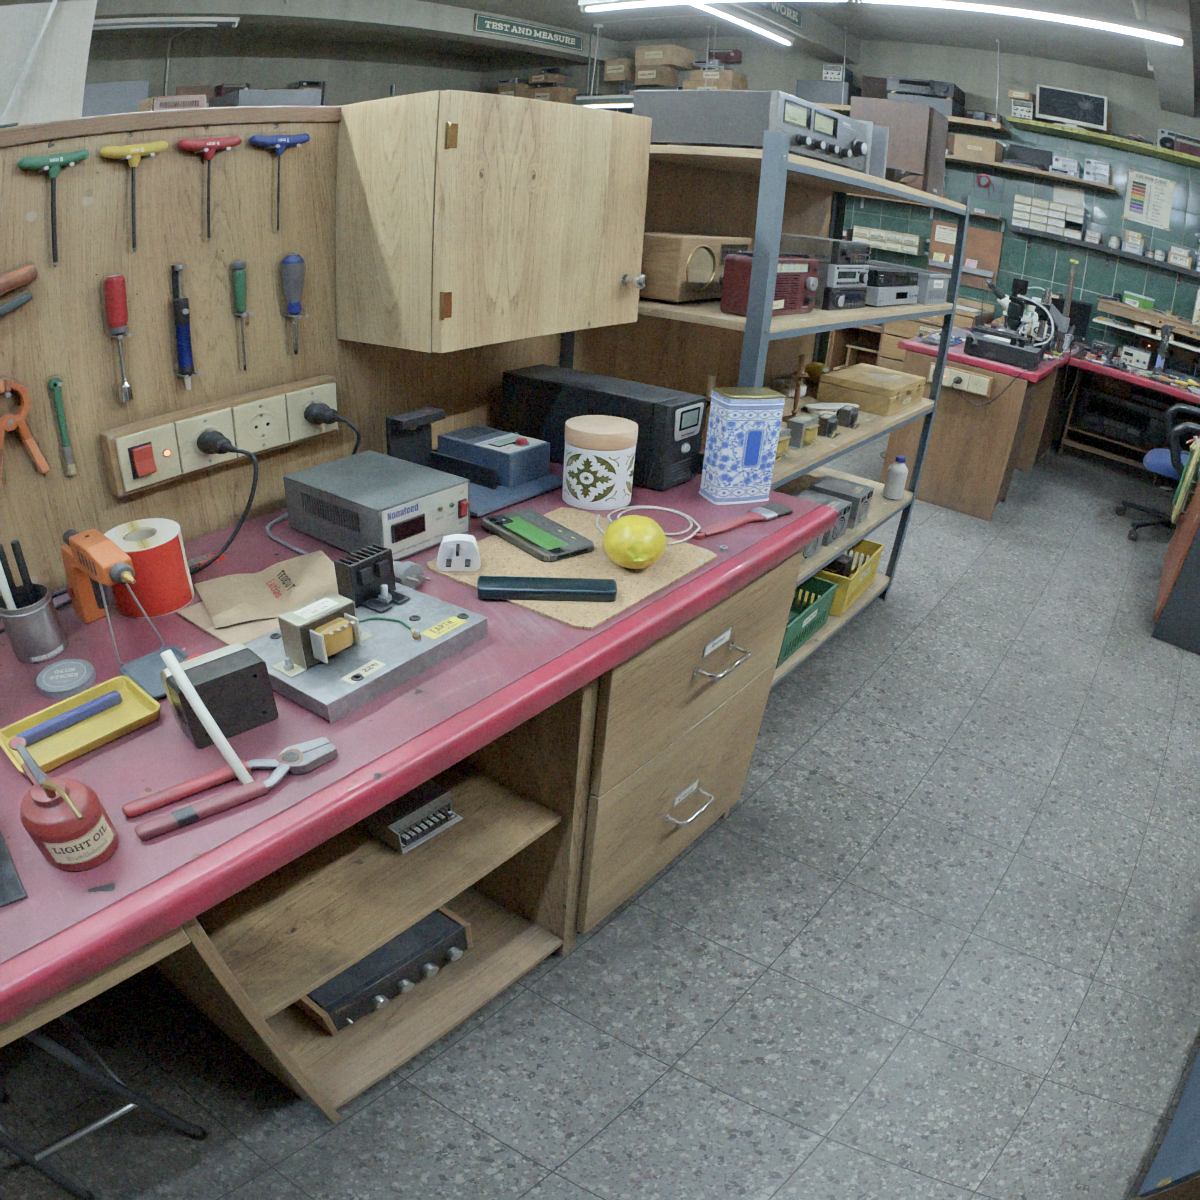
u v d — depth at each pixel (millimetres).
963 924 1464
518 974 1286
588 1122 1076
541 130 960
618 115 1047
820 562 1987
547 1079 1156
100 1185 810
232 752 671
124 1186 823
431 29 3915
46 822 529
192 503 1089
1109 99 3368
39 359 811
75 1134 761
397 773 714
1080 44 2899
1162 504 3898
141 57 3748
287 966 884
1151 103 3204
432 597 938
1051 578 2930
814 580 2316
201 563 1032
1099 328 4295
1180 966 1276
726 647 1262
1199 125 3088
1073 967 1325
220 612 910
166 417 974
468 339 1062
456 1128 1051
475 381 1416
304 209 991
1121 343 4248
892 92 3979
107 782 660
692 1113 1094
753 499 1302
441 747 750
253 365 1064
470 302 1032
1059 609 2703
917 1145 995
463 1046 1210
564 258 1123
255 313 1024
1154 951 1329
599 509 1244
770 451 1260
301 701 776
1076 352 3873
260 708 745
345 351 1176
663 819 1395
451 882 1039
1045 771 1903
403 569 985
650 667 1085
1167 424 3387
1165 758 1931
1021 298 3056
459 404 1413
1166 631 2500
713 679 1193
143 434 946
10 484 853
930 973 1354
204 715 668
